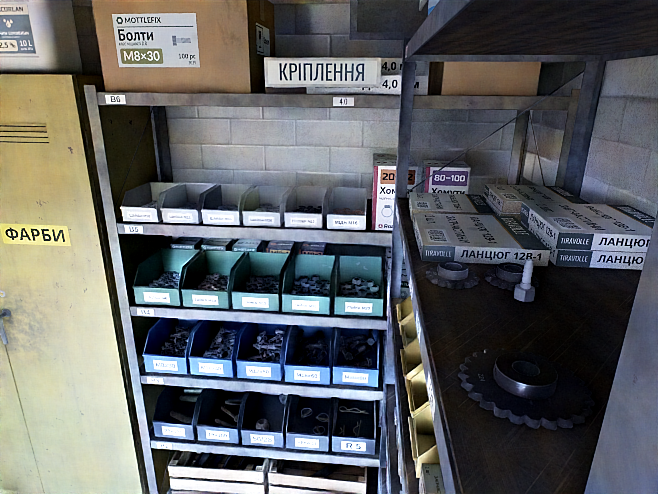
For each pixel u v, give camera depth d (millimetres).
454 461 376
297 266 1695
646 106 945
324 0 1574
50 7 1380
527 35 730
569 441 397
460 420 421
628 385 120
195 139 1782
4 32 1374
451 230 881
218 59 1264
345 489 1797
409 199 1185
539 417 413
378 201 1356
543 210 907
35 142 1372
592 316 616
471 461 375
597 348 540
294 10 1595
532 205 945
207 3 1220
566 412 419
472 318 608
